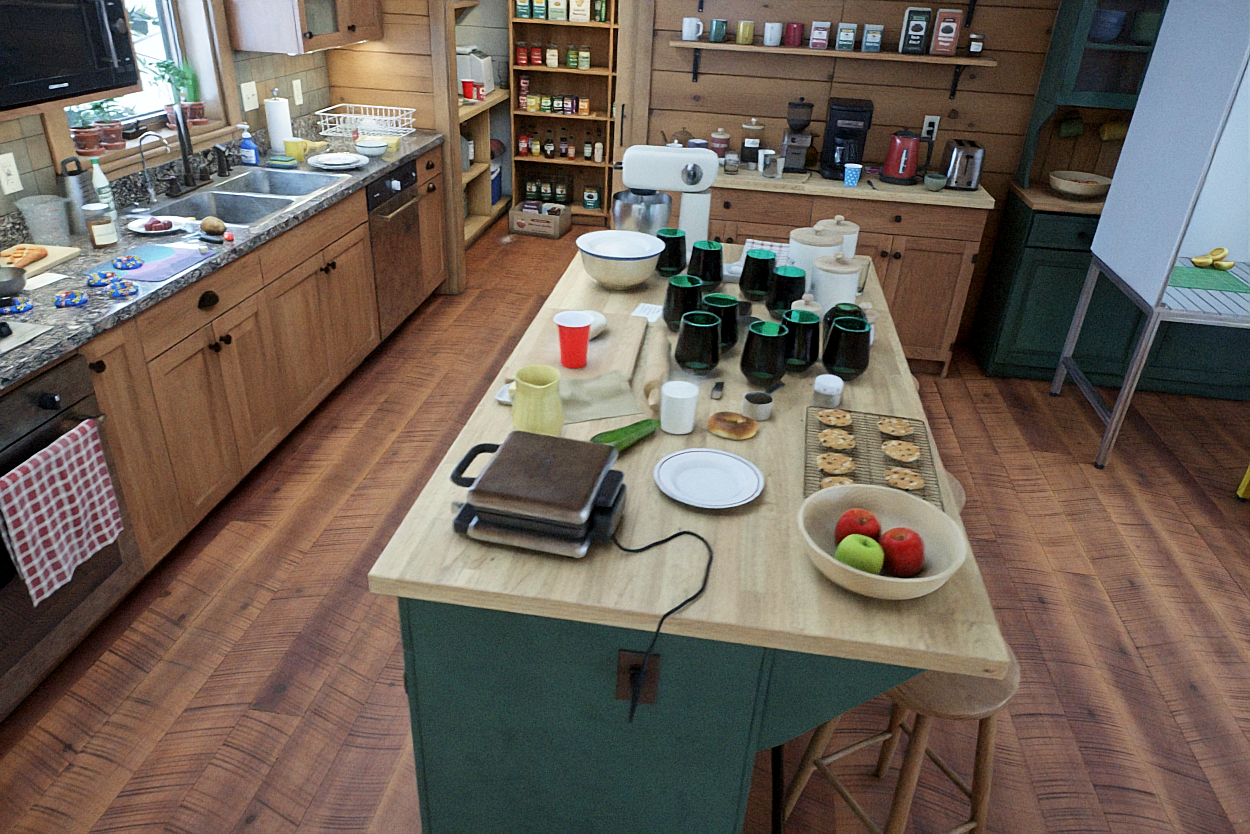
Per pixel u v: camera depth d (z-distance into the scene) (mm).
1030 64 4056
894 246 4028
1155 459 3692
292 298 3250
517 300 5013
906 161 3980
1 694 2049
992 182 4329
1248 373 4143
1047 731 2338
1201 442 3847
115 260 2568
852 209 3976
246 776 2100
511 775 1619
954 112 4203
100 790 2048
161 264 2612
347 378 4025
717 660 1405
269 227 3001
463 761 1621
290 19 3603
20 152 2686
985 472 3532
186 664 2412
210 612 2600
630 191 2799
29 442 2048
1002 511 3283
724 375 2090
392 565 1397
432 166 4479
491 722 1558
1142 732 2351
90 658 2415
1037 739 2312
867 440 1804
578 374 2008
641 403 1940
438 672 1517
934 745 2279
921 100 4199
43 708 2254
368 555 2875
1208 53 3045
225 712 2269
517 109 6167
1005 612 2765
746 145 4249
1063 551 3072
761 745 1494
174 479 2661
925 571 1409
